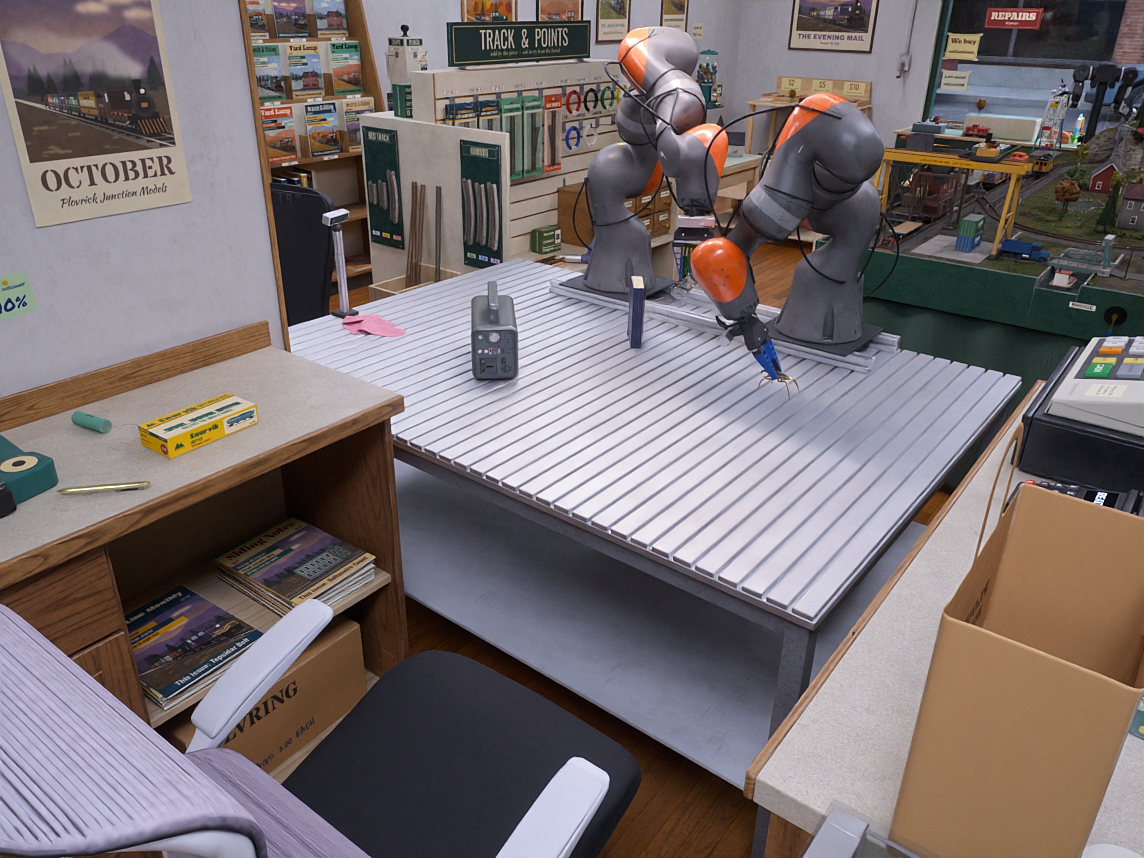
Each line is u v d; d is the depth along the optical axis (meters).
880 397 2.205
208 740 1.230
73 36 1.526
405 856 1.212
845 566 1.542
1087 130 6.539
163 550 1.922
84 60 1.550
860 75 8.218
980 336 2.912
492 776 1.286
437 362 2.372
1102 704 0.637
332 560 1.906
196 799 0.665
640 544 1.606
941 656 0.703
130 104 1.631
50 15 1.490
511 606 2.217
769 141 8.875
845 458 1.933
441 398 2.160
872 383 2.286
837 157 1.917
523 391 2.206
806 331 2.418
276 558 1.910
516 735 1.338
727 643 2.102
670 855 1.846
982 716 0.700
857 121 1.896
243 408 1.599
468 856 1.200
